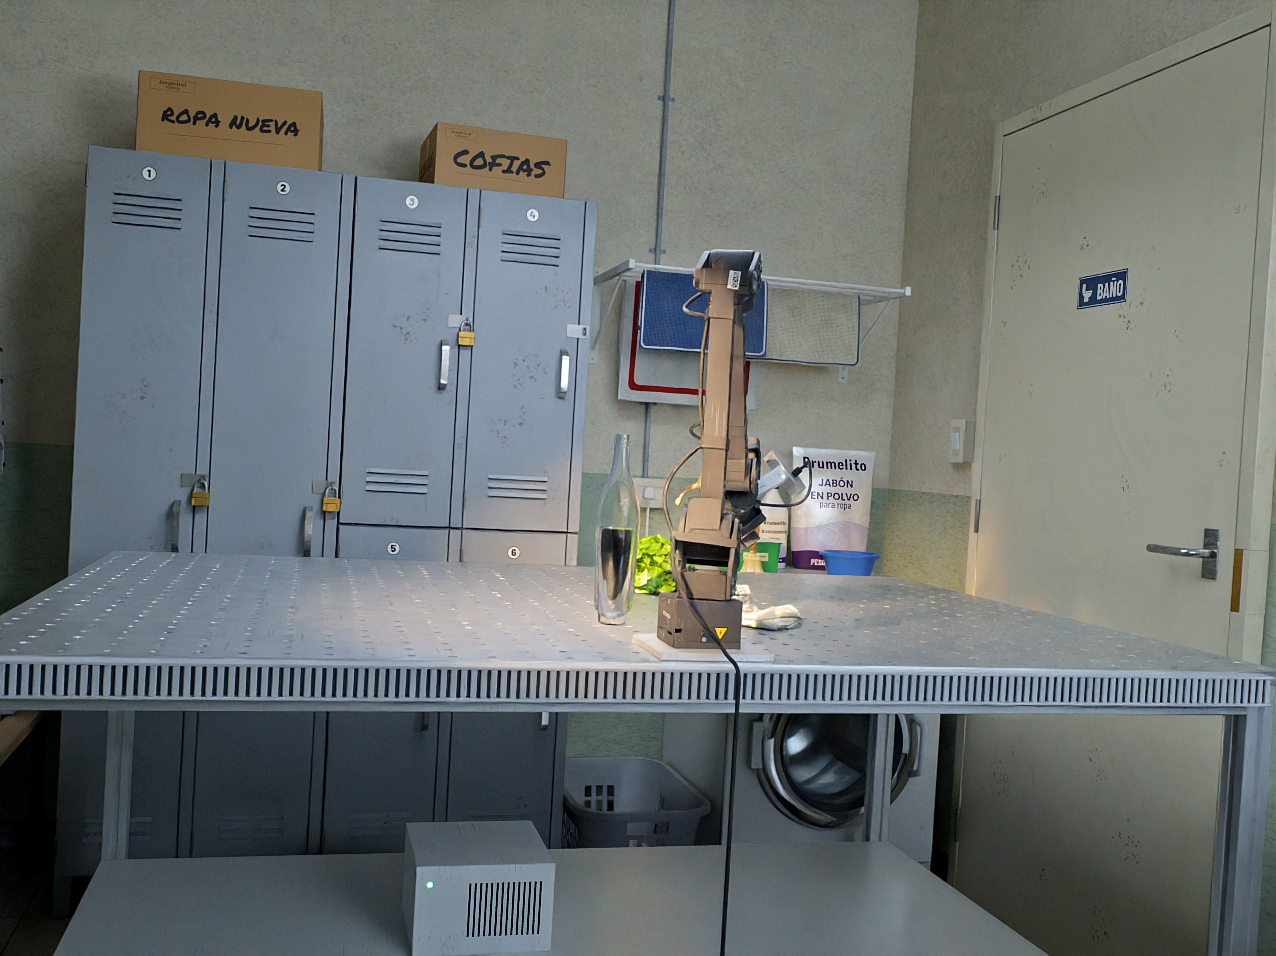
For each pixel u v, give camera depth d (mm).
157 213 2881
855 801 3227
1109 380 2801
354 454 3020
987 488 3269
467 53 3511
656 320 3367
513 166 3188
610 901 2564
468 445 3093
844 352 3622
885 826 3089
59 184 3246
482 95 3527
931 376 3676
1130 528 2706
